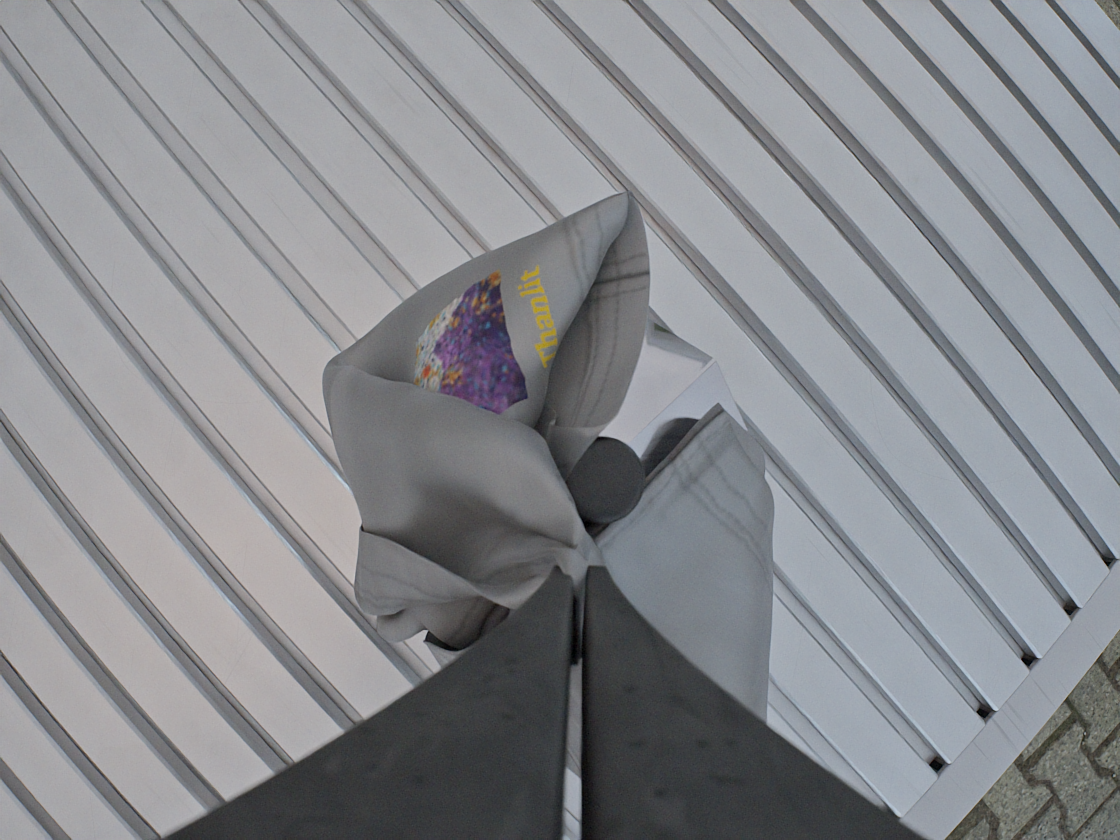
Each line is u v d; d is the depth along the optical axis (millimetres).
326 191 322
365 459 165
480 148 332
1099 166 360
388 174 314
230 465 307
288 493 297
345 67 316
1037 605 333
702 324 325
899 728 332
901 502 341
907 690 322
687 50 340
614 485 152
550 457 143
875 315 335
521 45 326
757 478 184
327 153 311
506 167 333
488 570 136
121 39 304
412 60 328
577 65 329
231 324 312
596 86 329
